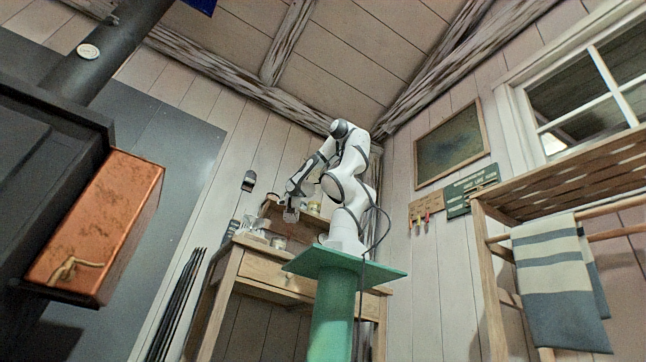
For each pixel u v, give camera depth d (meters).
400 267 1.693
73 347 1.136
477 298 1.225
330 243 1.053
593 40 1.266
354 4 1.943
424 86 1.989
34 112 0.694
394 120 2.240
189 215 1.545
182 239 1.509
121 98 1.624
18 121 0.646
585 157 0.833
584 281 0.712
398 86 2.261
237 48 2.036
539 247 0.830
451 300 1.325
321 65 2.137
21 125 0.646
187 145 1.699
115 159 0.789
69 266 0.618
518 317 1.064
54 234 0.665
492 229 1.287
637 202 0.692
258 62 2.095
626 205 0.707
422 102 2.052
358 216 1.146
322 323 0.911
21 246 0.606
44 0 1.671
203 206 1.631
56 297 0.840
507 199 1.058
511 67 1.552
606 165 0.844
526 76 1.478
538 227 0.850
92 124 0.732
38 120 0.691
